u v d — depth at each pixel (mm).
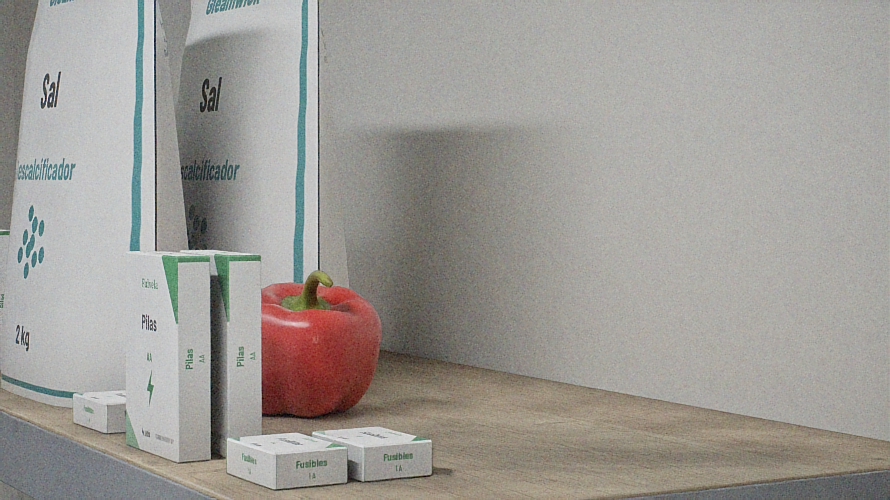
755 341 984
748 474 780
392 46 1348
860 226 910
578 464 807
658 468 796
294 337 934
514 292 1202
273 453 737
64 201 1019
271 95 1048
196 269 808
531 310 1184
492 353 1229
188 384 808
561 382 1134
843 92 919
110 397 922
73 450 888
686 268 1037
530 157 1182
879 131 897
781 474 780
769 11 969
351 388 963
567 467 798
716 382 1014
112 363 995
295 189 1042
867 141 904
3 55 2211
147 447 838
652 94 1062
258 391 825
